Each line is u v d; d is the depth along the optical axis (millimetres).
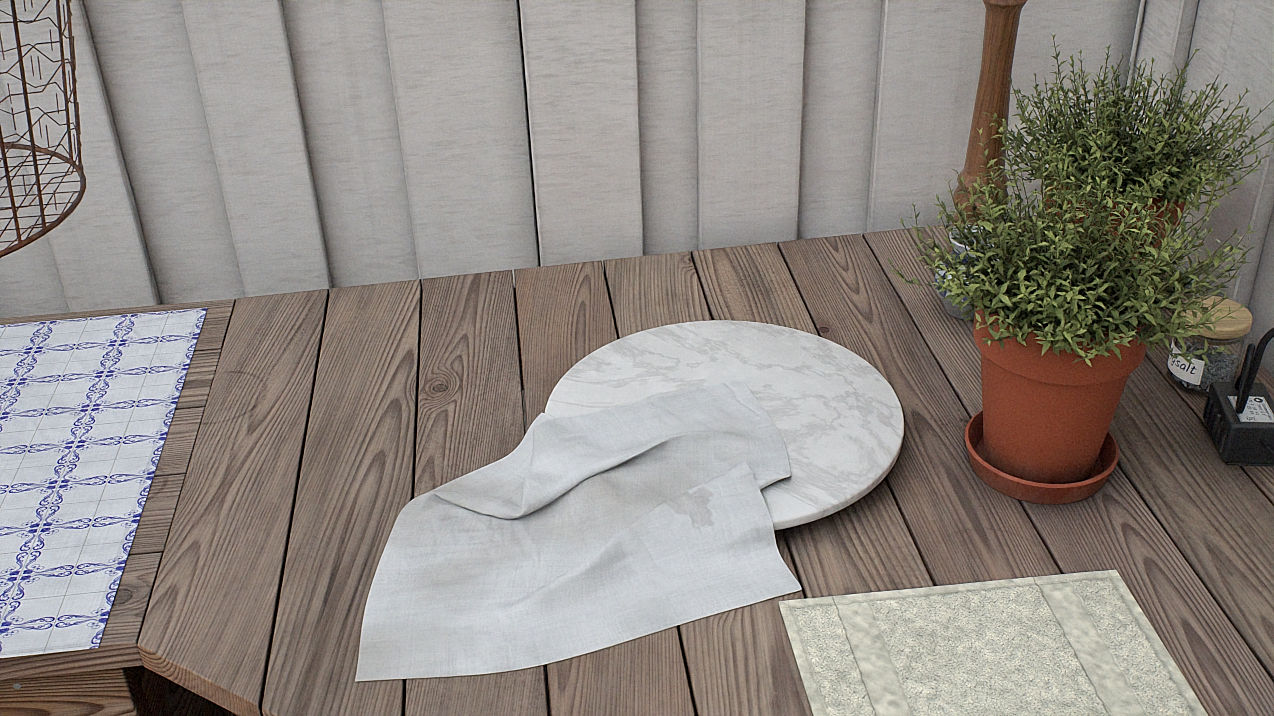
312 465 1309
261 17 1610
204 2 1592
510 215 1792
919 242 1678
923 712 1006
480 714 1024
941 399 1375
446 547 1194
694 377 1365
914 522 1206
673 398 1331
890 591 1122
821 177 1721
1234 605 1102
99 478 1299
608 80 1592
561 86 1589
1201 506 1213
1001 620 1088
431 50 1658
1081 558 1157
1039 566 1150
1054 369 1132
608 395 1341
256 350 1500
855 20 1613
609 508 1192
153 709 1233
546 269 1646
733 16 1569
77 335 1538
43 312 1807
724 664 1062
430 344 1500
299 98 1692
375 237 1809
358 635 1102
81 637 1108
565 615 1113
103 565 1186
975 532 1192
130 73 1649
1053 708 1007
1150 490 1236
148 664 1109
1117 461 1233
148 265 1773
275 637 1103
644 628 1098
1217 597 1111
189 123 1692
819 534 1196
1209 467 1263
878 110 1658
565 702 1032
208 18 1603
